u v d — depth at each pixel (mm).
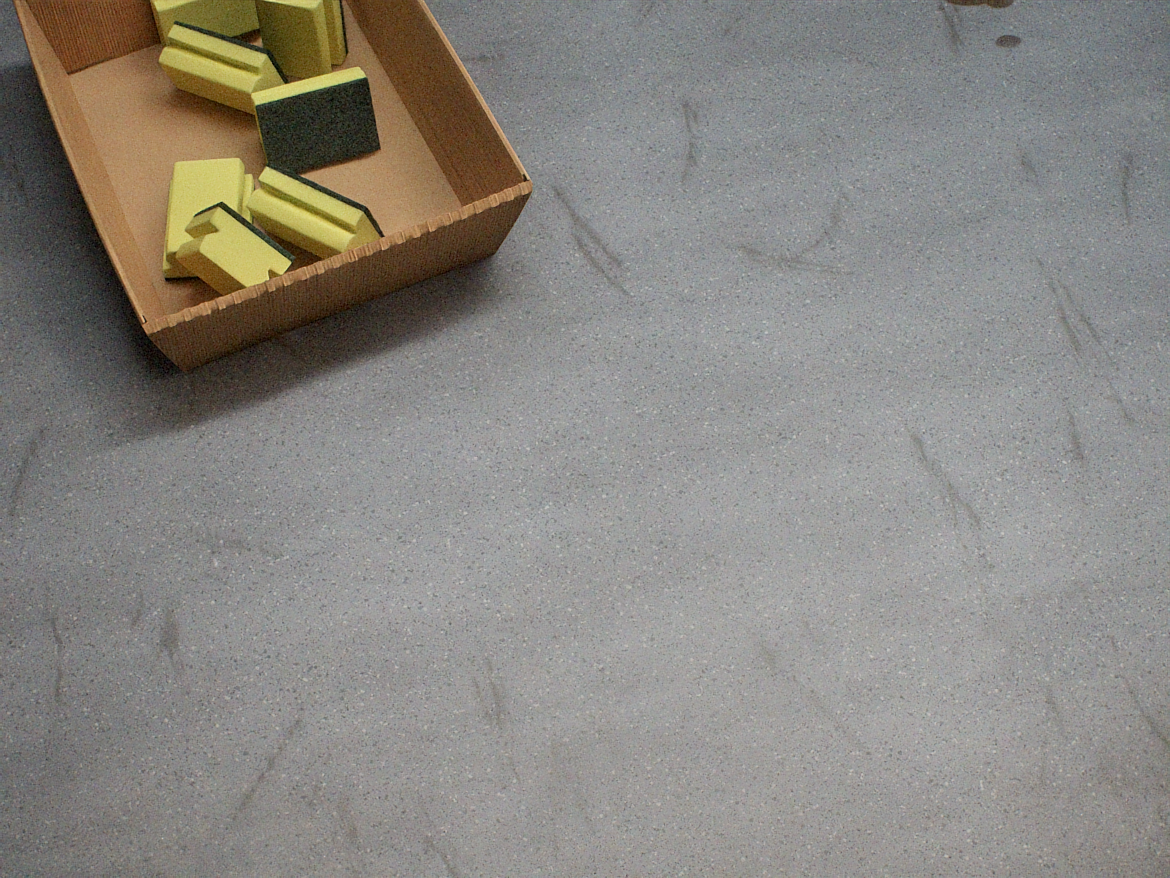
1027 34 1589
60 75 1483
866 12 1596
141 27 1539
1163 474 1353
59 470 1335
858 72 1557
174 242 1393
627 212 1470
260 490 1330
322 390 1376
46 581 1286
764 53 1565
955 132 1525
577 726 1240
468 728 1238
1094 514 1334
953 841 1201
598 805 1211
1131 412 1382
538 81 1542
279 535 1311
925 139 1519
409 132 1508
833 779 1223
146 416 1361
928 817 1209
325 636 1271
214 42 1466
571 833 1200
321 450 1349
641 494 1335
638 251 1450
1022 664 1270
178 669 1254
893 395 1385
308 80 1461
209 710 1239
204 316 1280
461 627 1277
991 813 1211
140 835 1190
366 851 1190
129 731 1229
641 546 1313
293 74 1535
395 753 1227
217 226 1291
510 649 1269
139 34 1543
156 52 1553
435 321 1411
